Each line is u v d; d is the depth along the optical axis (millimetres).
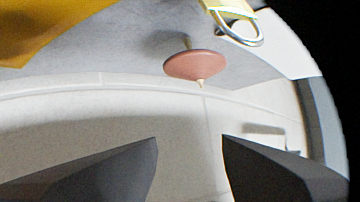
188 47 186
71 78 288
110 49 217
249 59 217
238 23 124
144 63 269
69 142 294
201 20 143
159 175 350
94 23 155
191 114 373
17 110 263
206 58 159
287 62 172
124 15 145
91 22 152
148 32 180
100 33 176
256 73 268
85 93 298
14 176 268
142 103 333
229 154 77
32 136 274
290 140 615
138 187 86
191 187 378
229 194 424
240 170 65
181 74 195
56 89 283
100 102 307
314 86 470
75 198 52
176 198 366
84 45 198
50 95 279
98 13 138
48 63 226
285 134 586
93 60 243
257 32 80
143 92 333
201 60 163
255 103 477
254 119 470
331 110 391
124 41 200
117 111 318
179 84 362
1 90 251
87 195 56
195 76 187
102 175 62
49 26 134
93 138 306
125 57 245
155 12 139
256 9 83
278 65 199
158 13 140
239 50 196
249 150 53
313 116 774
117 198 71
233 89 390
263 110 500
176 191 365
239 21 120
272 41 133
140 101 331
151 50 227
